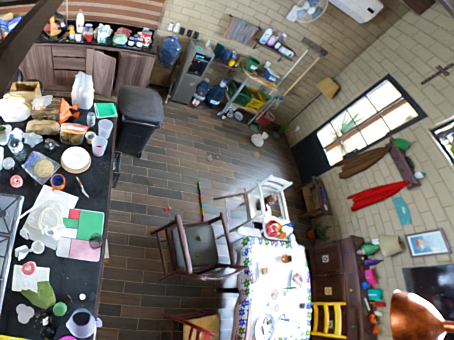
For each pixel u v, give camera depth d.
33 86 1.641
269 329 1.187
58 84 2.859
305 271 1.334
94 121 1.570
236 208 2.375
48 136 1.583
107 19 2.143
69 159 1.473
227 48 2.090
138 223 2.303
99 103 1.705
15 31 0.293
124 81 2.636
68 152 1.480
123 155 2.605
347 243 1.401
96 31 2.108
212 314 1.619
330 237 1.885
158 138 2.718
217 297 2.004
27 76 2.743
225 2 1.492
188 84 2.594
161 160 2.592
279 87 2.281
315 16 1.088
